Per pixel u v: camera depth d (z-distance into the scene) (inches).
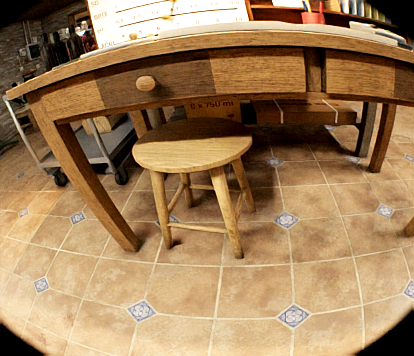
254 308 22.67
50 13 95.11
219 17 22.13
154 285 27.41
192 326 21.51
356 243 27.38
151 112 43.69
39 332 18.98
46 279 28.38
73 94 15.41
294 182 41.32
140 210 40.76
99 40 25.17
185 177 33.22
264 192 40.33
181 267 29.65
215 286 26.37
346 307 19.42
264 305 22.79
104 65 12.95
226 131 23.70
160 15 22.38
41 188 52.15
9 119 102.09
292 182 41.41
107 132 53.29
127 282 28.06
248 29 11.22
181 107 60.97
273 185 41.53
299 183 40.86
